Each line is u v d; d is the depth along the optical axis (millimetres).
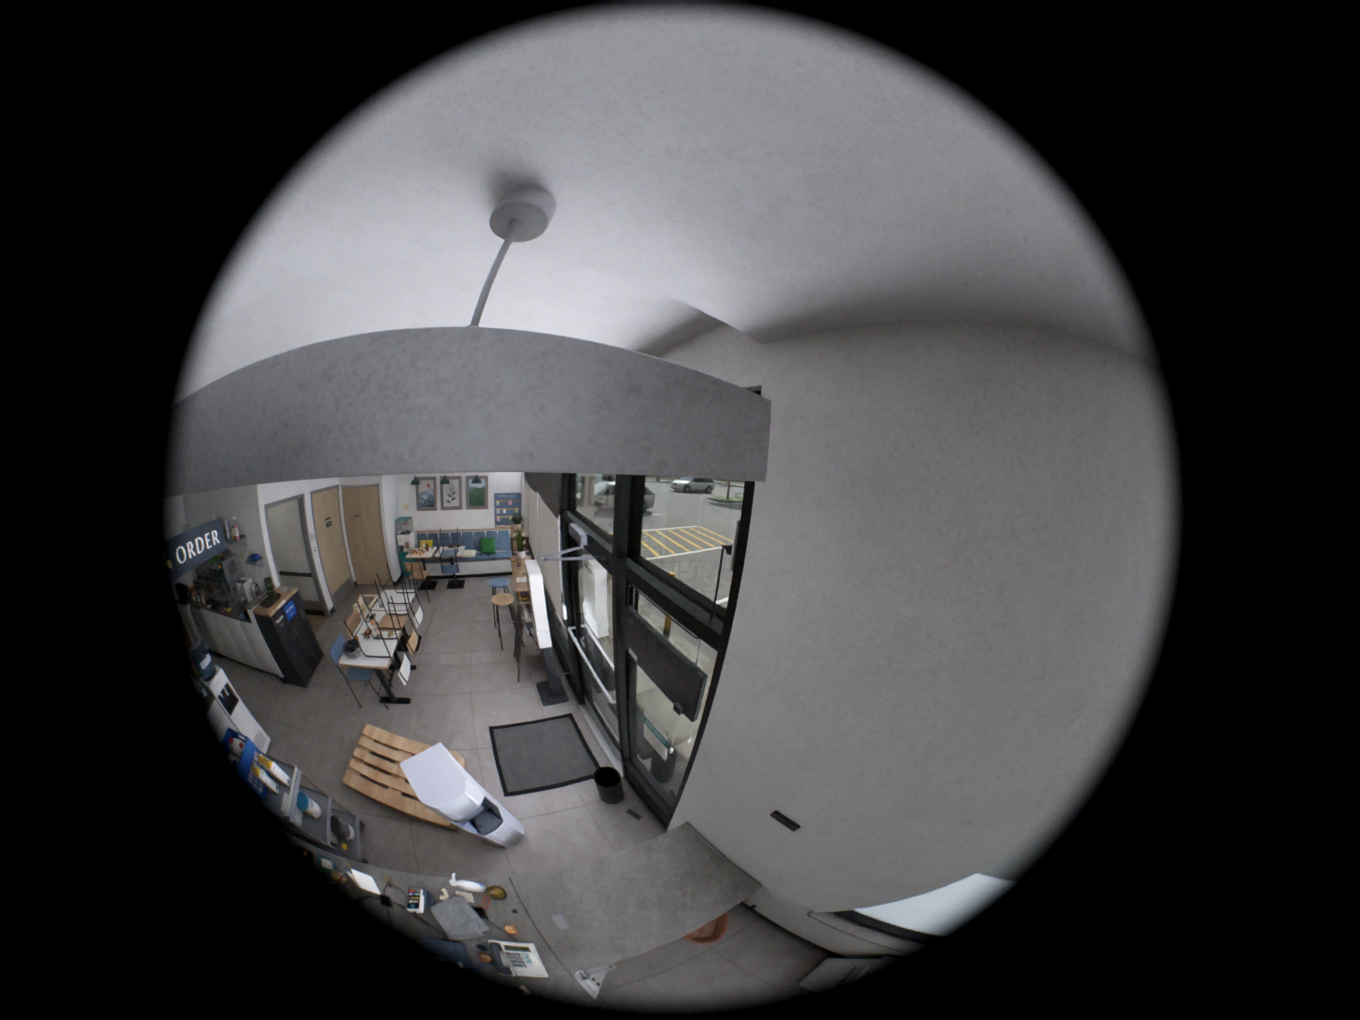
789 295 264
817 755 311
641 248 205
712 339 551
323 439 58
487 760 1178
